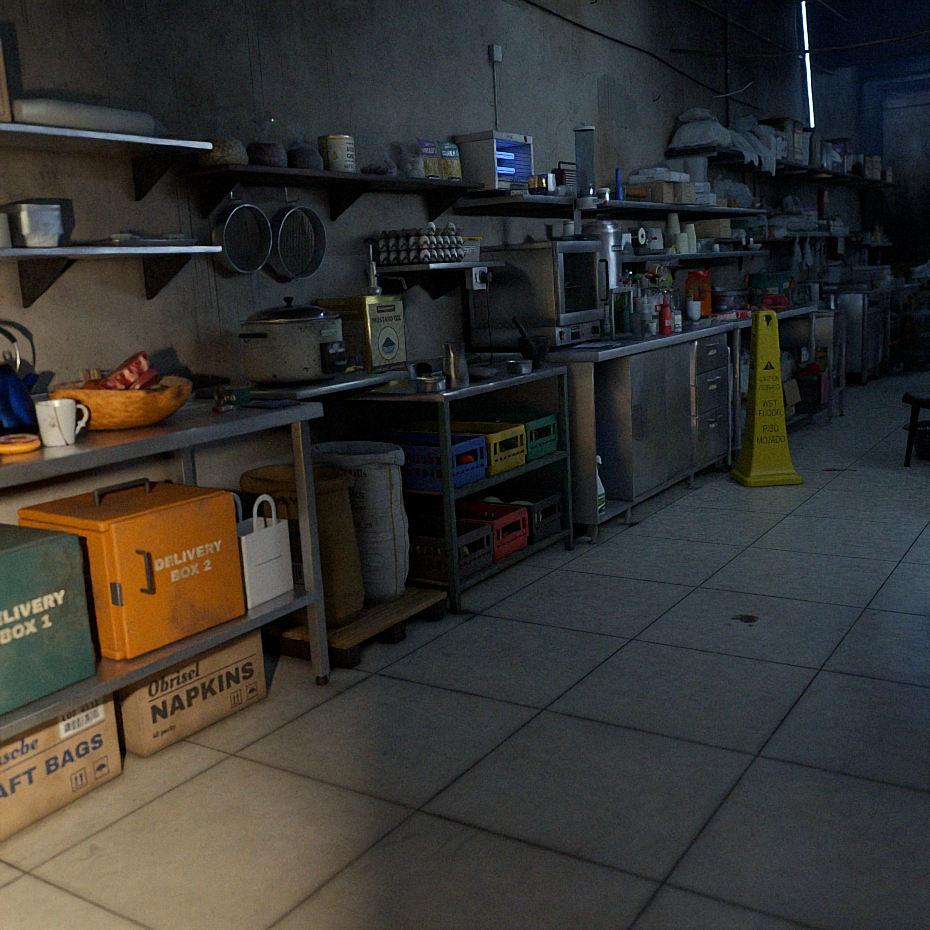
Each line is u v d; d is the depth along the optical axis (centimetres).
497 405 459.5
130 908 202.3
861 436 669.5
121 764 264.2
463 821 227.4
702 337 538.4
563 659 317.9
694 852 210.5
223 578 275.9
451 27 447.2
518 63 496.1
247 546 287.0
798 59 888.7
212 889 207.1
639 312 521.3
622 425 469.7
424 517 403.6
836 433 685.8
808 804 226.4
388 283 410.9
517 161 472.9
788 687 288.1
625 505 466.5
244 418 270.2
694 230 607.3
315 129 377.5
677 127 668.1
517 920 191.8
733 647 319.9
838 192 1029.4
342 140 363.8
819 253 980.6
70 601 237.4
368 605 352.0
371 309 369.1
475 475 377.3
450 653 328.3
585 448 438.9
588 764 250.1
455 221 457.7
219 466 346.3
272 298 363.4
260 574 292.5
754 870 203.1
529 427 408.6
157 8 314.9
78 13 291.9
